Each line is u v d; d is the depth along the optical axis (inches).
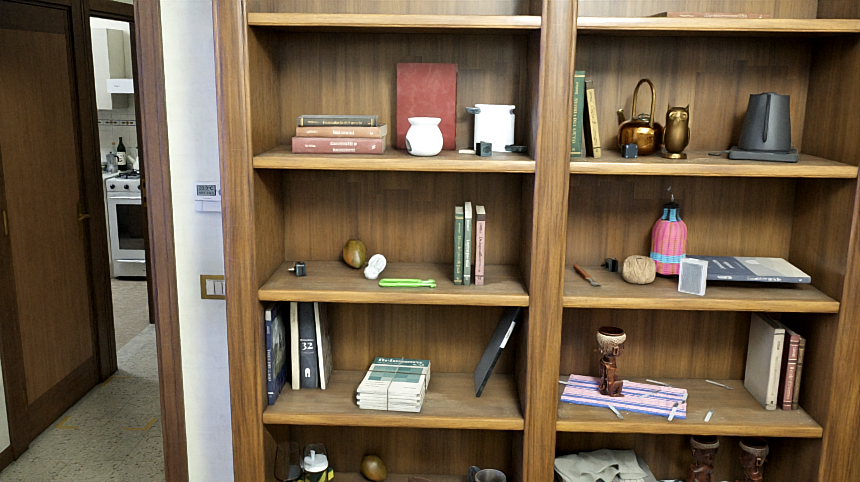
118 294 249.41
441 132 86.33
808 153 86.99
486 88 88.52
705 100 88.06
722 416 84.86
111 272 267.96
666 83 87.80
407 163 77.56
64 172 161.45
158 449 148.99
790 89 87.51
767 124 78.53
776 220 90.78
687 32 78.31
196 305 95.93
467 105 89.00
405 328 95.08
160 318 95.78
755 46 86.63
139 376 183.85
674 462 97.82
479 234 82.72
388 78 88.63
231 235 79.22
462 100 88.90
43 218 153.50
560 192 77.25
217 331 96.59
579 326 94.33
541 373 81.42
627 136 82.70
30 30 147.47
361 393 85.22
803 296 81.31
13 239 143.13
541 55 74.56
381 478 96.68
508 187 90.92
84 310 171.45
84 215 167.93
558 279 79.27
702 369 95.04
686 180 90.10
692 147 89.25
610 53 87.28
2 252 138.56
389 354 95.87
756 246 91.53
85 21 167.55
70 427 157.52
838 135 80.29
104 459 144.94
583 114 83.56
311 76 88.85
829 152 82.14
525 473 84.07
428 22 74.55
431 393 89.88
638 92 88.11
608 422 83.05
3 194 139.61
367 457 96.83
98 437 153.47
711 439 94.26
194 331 96.68
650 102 88.31
